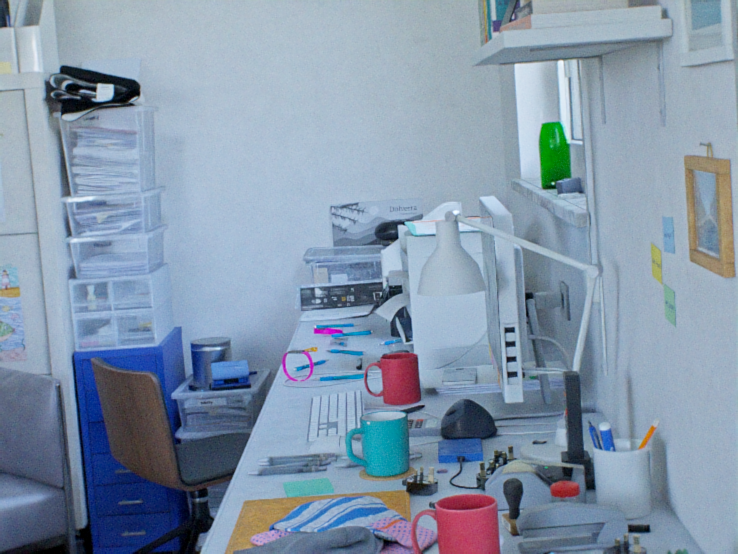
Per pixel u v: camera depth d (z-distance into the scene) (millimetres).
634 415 2383
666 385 2069
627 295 2367
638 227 2213
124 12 4825
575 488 2027
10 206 4421
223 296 4931
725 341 1669
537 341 2825
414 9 4812
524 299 2690
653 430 2036
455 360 3314
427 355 3340
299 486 2348
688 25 1719
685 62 1716
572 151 3820
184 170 4883
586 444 2436
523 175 4158
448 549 1830
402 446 2384
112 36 4834
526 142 4147
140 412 3727
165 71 4845
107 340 4547
